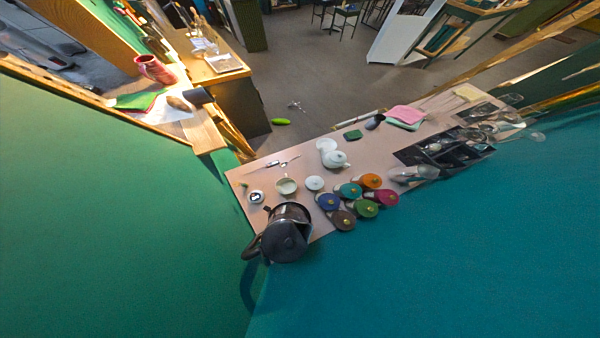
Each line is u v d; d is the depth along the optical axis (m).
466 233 0.221
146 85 0.567
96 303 0.117
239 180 0.518
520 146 0.473
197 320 0.171
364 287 0.205
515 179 0.304
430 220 0.292
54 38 0.809
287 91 2.016
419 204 0.379
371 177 0.426
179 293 0.173
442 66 2.411
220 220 0.337
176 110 0.511
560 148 0.350
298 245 0.249
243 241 0.367
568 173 0.254
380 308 0.168
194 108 0.518
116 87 0.557
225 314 0.206
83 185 0.158
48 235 0.118
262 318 0.230
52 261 0.112
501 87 1.124
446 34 1.956
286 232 0.257
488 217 0.234
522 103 0.734
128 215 0.177
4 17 0.693
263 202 0.485
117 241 0.153
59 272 0.112
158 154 0.294
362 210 0.382
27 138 0.142
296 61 2.361
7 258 0.098
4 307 0.088
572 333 0.099
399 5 1.654
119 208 0.174
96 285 0.123
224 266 0.260
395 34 1.928
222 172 0.537
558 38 2.989
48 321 0.097
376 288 0.196
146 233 0.182
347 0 3.469
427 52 2.201
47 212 0.125
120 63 0.532
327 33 2.835
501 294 0.135
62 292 0.107
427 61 2.469
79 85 0.502
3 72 0.158
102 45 0.472
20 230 0.108
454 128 0.542
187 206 0.273
